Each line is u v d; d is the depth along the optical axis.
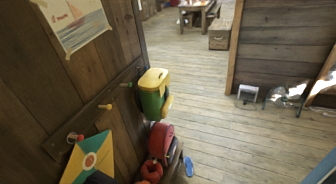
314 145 1.798
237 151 1.840
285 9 1.747
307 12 1.699
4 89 0.532
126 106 1.163
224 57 3.547
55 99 0.689
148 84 1.083
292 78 2.123
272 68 2.143
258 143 1.887
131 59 1.135
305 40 1.840
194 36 4.699
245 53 2.160
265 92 2.371
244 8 1.876
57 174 0.747
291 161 1.691
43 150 0.673
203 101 2.541
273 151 1.793
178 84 2.963
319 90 2.088
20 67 0.562
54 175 0.735
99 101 0.889
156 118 1.246
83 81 0.801
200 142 1.985
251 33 1.997
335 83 1.980
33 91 0.609
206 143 1.965
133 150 1.340
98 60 0.868
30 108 0.608
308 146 1.800
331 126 1.959
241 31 2.026
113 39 0.946
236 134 2.014
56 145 0.698
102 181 0.526
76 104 0.786
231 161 1.759
